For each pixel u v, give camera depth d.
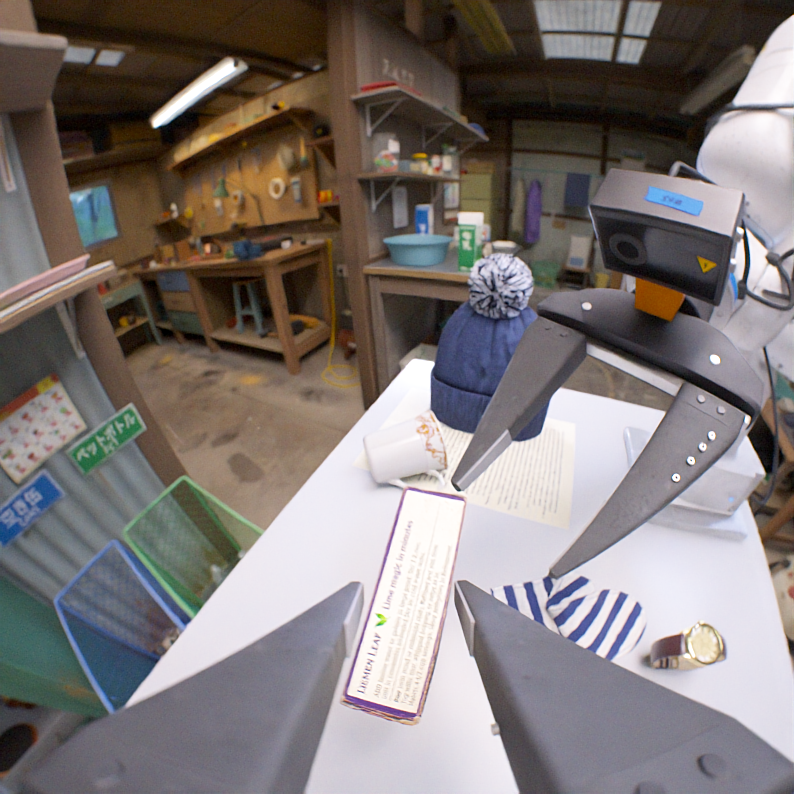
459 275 1.177
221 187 1.889
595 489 0.381
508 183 3.701
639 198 0.102
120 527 0.621
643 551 0.298
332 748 0.170
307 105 1.571
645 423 0.481
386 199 1.361
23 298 0.247
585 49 1.546
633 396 1.857
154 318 3.008
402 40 1.012
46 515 0.435
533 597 0.276
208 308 2.501
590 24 1.187
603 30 1.220
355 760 0.162
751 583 0.224
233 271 1.948
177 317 2.627
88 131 1.620
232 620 0.259
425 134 1.487
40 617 0.328
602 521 0.112
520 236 4.058
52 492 0.439
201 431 1.732
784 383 1.208
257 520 1.240
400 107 1.074
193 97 1.415
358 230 1.245
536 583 0.288
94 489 0.553
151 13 0.504
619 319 0.156
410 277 1.300
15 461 0.360
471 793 0.137
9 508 0.343
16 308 0.231
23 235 0.304
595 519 0.114
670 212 0.091
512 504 0.375
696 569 0.262
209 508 0.891
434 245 1.232
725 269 0.086
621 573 0.282
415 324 2.007
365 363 1.640
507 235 4.130
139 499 0.669
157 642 0.713
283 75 2.151
